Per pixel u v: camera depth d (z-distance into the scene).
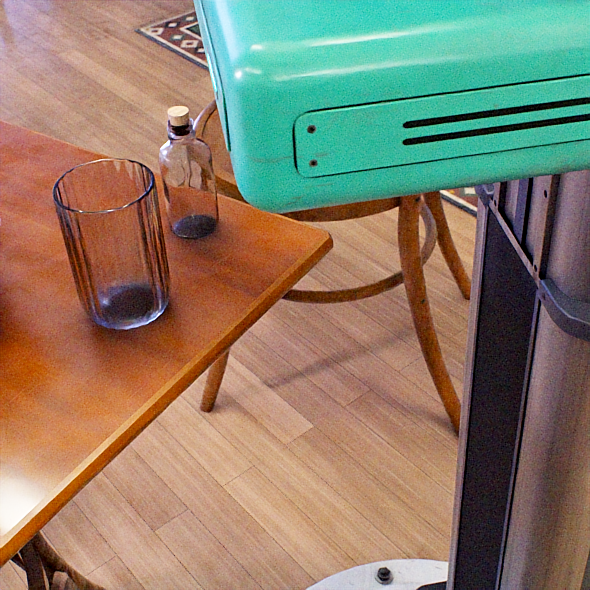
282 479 1.482
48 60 2.750
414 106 0.382
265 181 0.396
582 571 0.761
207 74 2.616
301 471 1.492
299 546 1.382
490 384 0.781
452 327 1.736
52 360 0.625
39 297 0.678
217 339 0.632
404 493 1.446
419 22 0.379
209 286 0.676
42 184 0.799
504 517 0.798
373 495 1.447
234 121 0.387
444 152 0.398
